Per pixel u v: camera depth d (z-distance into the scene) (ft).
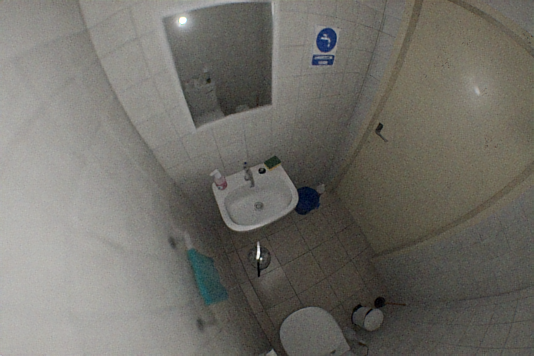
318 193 5.662
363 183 4.547
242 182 3.265
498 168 0.836
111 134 1.077
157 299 0.887
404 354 1.260
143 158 1.728
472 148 1.301
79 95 0.589
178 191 2.834
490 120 0.816
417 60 1.670
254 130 2.751
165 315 0.845
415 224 2.981
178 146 2.252
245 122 2.527
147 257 1.080
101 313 0.345
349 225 5.454
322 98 2.802
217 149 2.702
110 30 0.641
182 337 0.824
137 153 1.585
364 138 3.721
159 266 1.193
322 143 4.098
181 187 2.975
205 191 3.445
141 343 0.442
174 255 1.610
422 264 2.544
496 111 0.654
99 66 0.812
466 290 1.178
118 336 0.340
